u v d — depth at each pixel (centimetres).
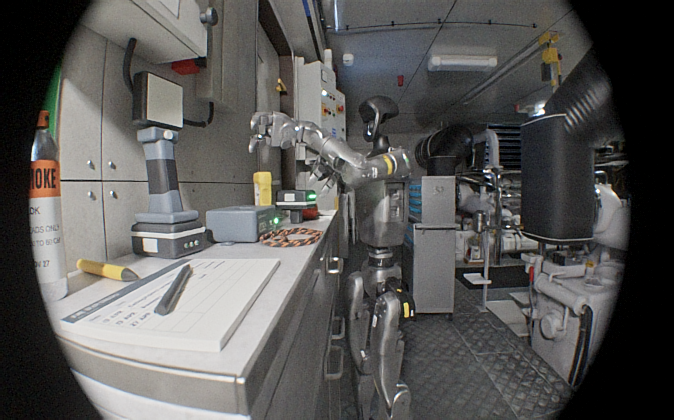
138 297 24.3
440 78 306.6
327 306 57.5
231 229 53.9
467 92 351.6
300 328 26.7
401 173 76.6
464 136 428.5
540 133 168.6
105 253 40.0
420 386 138.5
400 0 170.5
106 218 40.6
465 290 269.1
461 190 424.9
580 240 155.7
